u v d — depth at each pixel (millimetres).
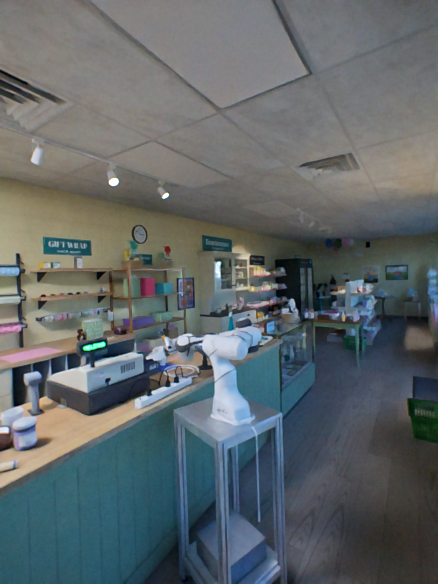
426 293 9168
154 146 2390
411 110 1968
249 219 5754
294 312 3926
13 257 3045
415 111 1983
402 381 4203
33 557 1103
